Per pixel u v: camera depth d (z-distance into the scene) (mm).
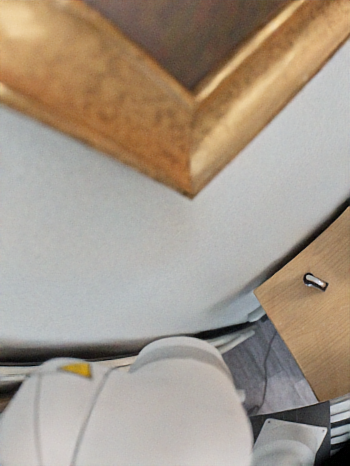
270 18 102
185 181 150
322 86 180
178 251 277
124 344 489
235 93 128
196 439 75
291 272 475
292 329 435
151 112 117
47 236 180
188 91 119
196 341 203
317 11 99
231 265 389
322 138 241
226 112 134
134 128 116
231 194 240
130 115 112
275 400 1003
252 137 141
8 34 66
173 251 273
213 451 70
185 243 271
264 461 246
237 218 281
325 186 345
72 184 157
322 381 357
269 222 333
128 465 68
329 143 256
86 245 206
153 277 299
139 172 126
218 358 159
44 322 279
